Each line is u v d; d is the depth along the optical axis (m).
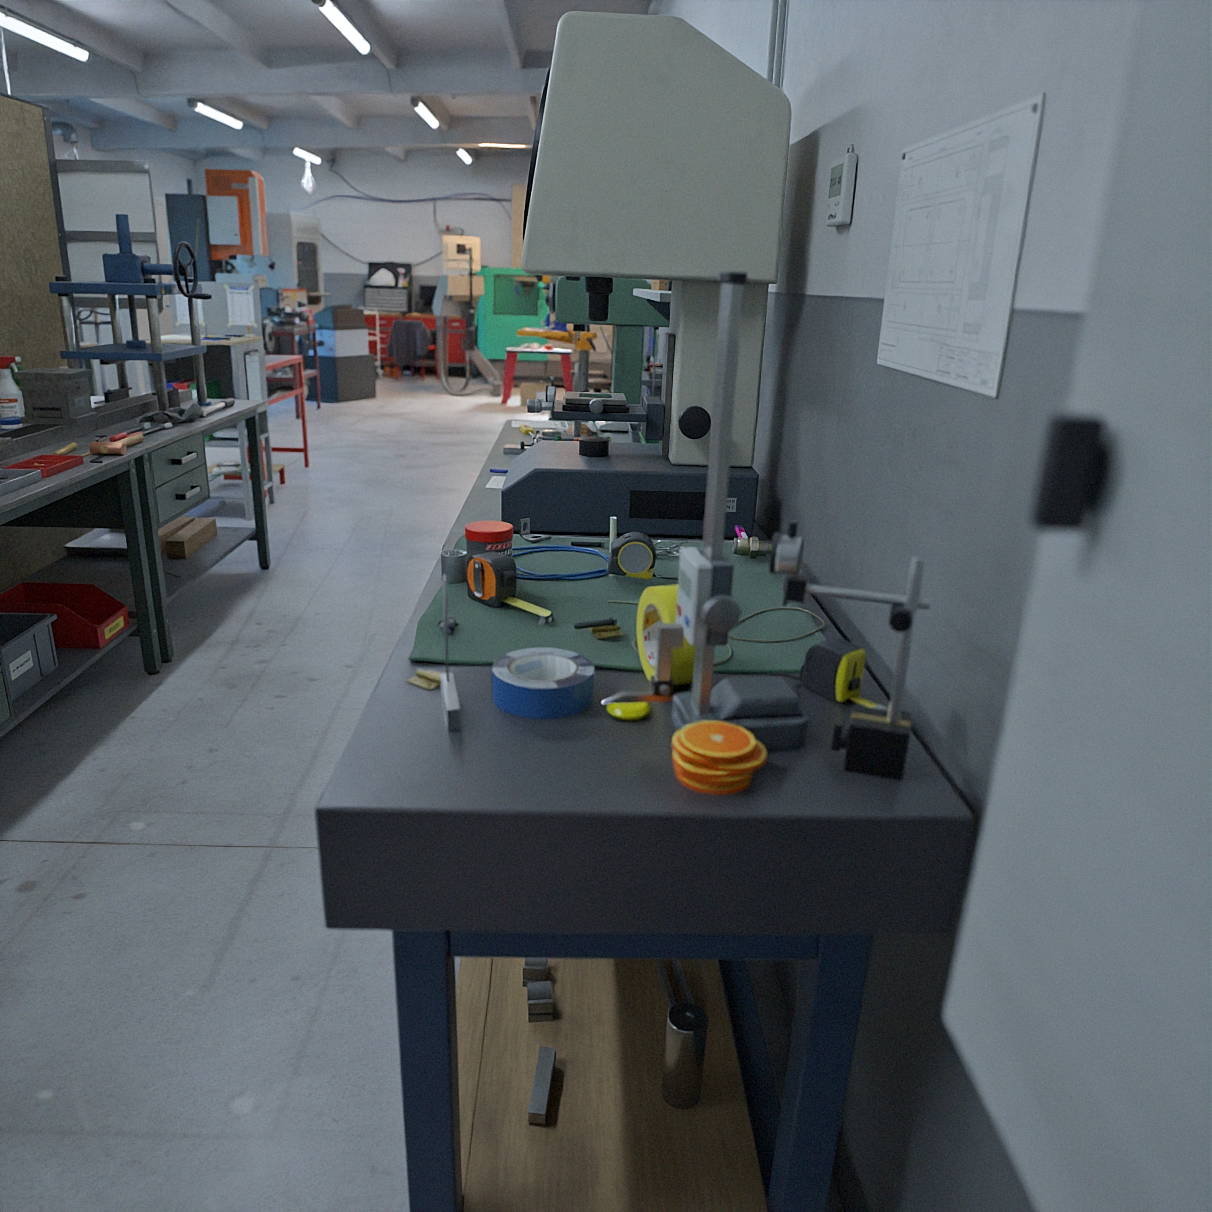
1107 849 0.395
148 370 4.989
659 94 1.672
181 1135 1.522
